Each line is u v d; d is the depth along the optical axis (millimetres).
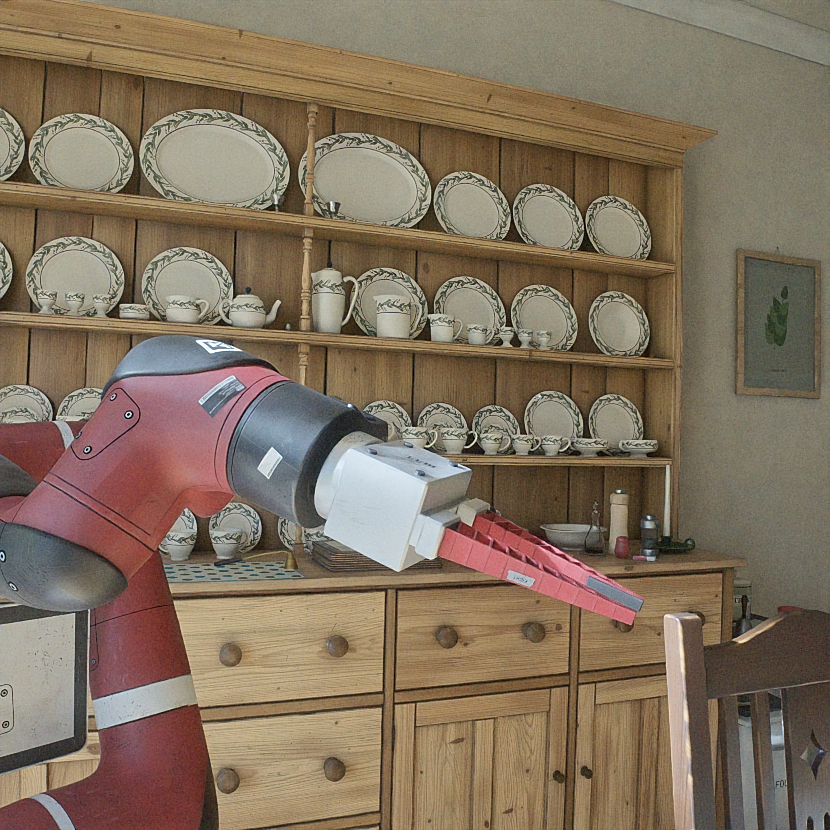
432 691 1940
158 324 1972
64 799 686
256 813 1780
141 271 2118
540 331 2394
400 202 2361
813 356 3042
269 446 453
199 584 1717
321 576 1836
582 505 2610
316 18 2346
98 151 2065
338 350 2315
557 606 2075
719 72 2911
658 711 2192
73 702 759
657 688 2189
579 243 2557
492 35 2562
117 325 1936
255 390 473
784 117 3028
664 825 2208
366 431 500
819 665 955
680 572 2219
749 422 2930
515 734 2037
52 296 1897
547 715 2072
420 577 1906
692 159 2854
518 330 2382
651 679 2182
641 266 2507
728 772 887
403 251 2394
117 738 763
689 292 2836
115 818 690
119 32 1913
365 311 2318
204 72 2019
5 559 462
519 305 2513
